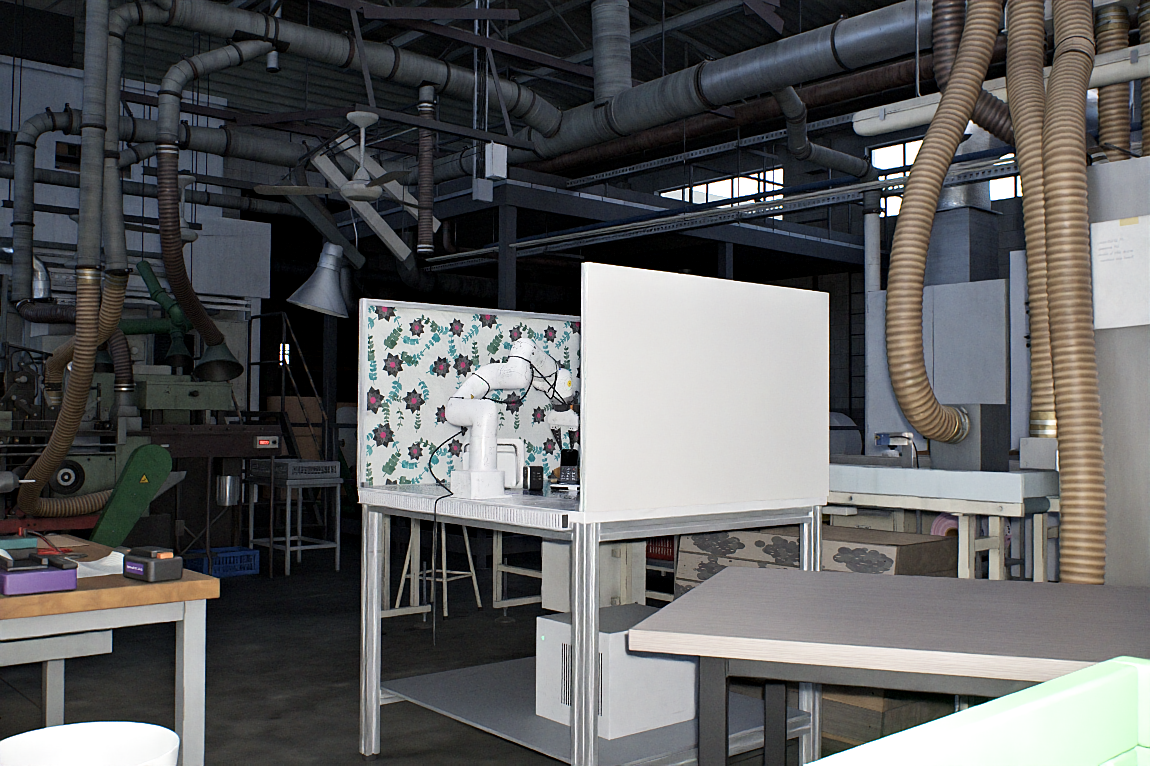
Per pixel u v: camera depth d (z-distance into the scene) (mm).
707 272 16108
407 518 11337
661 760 2832
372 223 6971
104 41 5612
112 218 5800
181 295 6260
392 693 3455
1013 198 13110
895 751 270
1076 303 2884
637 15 12851
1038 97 3307
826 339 3285
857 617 1982
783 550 3844
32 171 7343
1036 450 3125
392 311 3637
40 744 702
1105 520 2800
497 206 10220
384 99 14807
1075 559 2784
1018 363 6789
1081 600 2174
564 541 4618
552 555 4675
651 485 2806
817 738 3251
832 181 8417
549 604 4682
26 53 11934
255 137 8385
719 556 4058
